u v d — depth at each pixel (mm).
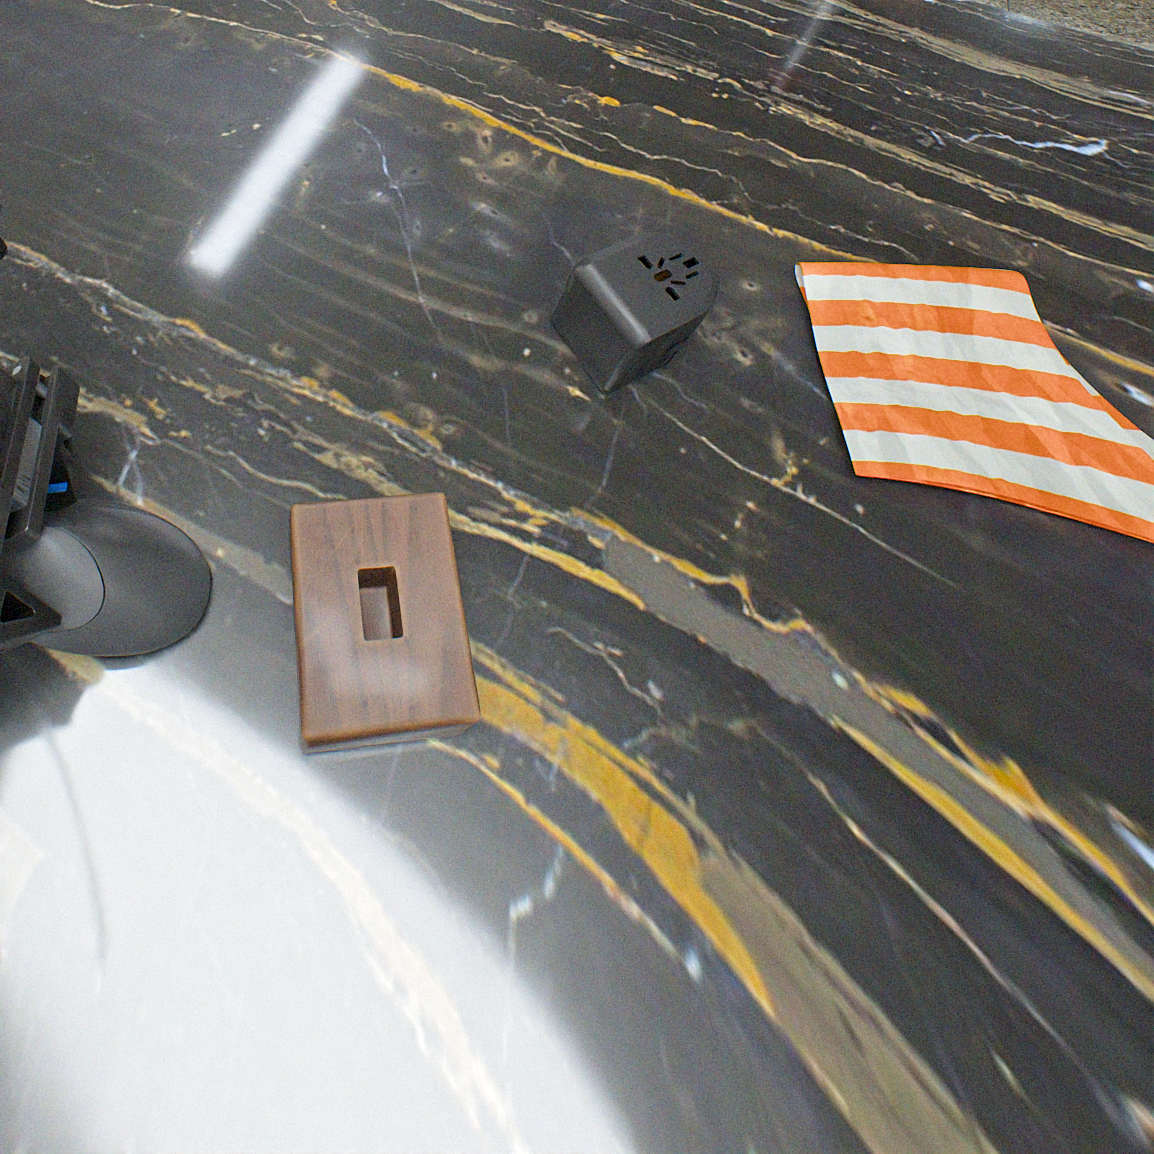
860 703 385
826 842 359
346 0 701
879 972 347
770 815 360
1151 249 567
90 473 432
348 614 351
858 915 352
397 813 347
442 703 330
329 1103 318
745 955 341
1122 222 581
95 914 332
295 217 548
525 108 626
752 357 496
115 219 540
